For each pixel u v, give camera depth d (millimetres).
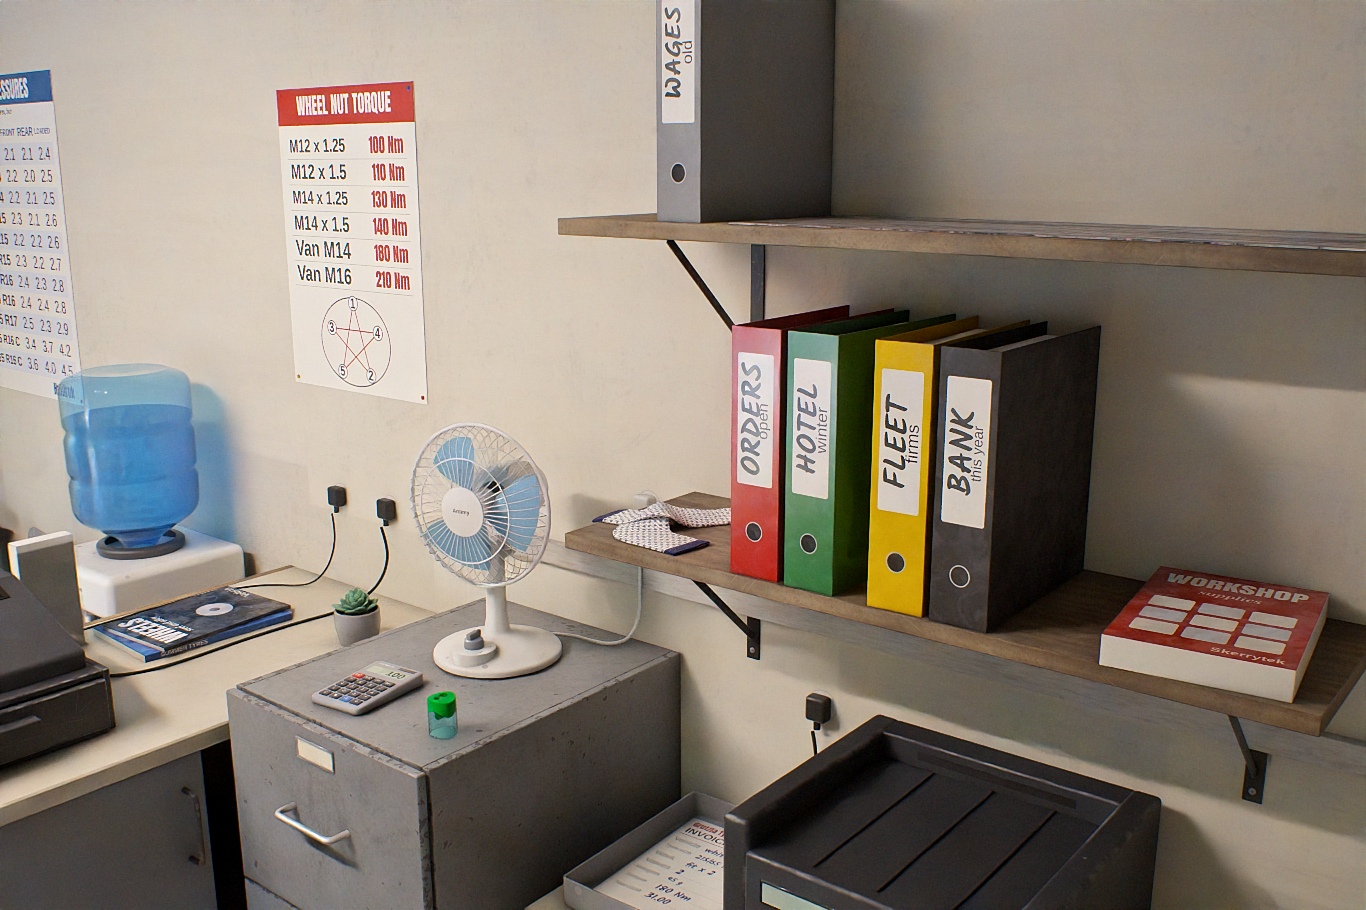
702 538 1789
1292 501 1477
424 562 2511
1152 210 1517
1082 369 1543
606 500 2170
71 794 1829
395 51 2297
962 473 1410
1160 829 1652
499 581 2032
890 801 1687
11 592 2030
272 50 2522
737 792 2104
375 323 2468
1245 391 1488
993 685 1769
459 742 1792
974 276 1676
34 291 3343
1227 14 1425
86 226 3112
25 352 3440
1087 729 1692
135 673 2199
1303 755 1503
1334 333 1416
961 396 1394
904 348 1428
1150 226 1485
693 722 2137
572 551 2218
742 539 1621
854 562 1580
